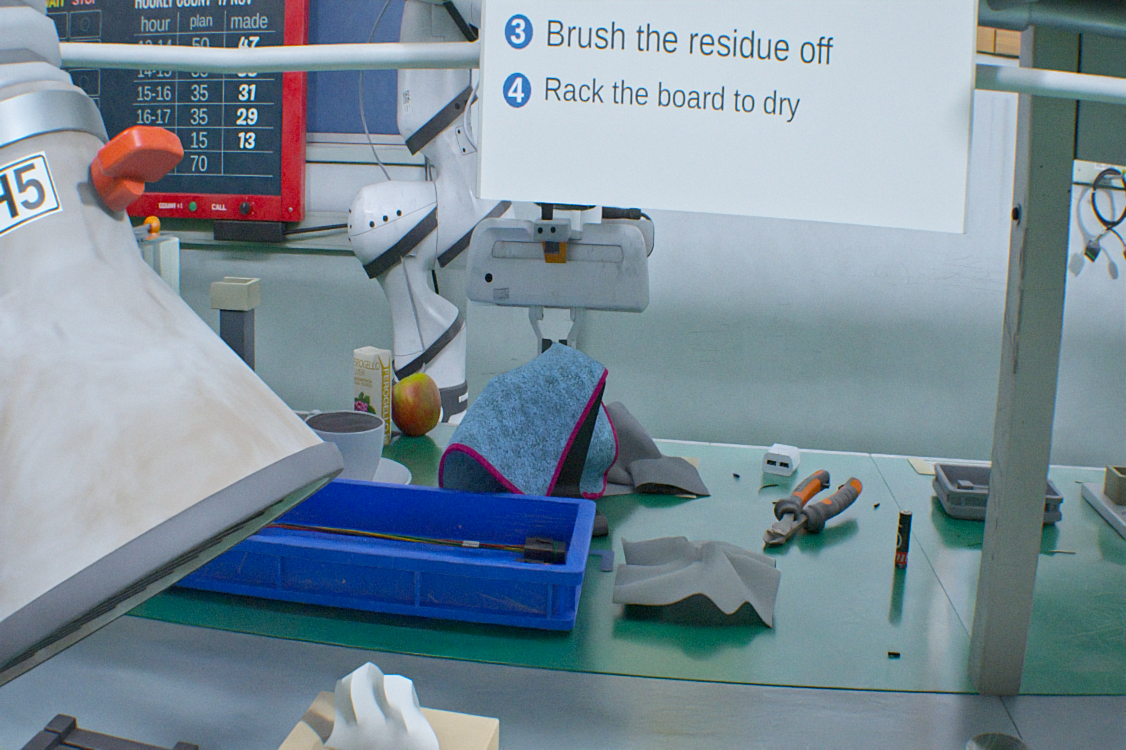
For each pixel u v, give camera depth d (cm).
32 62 34.9
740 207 43.7
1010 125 305.7
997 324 314.8
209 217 320.6
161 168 35.8
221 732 77.4
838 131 42.9
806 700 86.8
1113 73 79.1
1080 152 80.3
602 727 82.1
